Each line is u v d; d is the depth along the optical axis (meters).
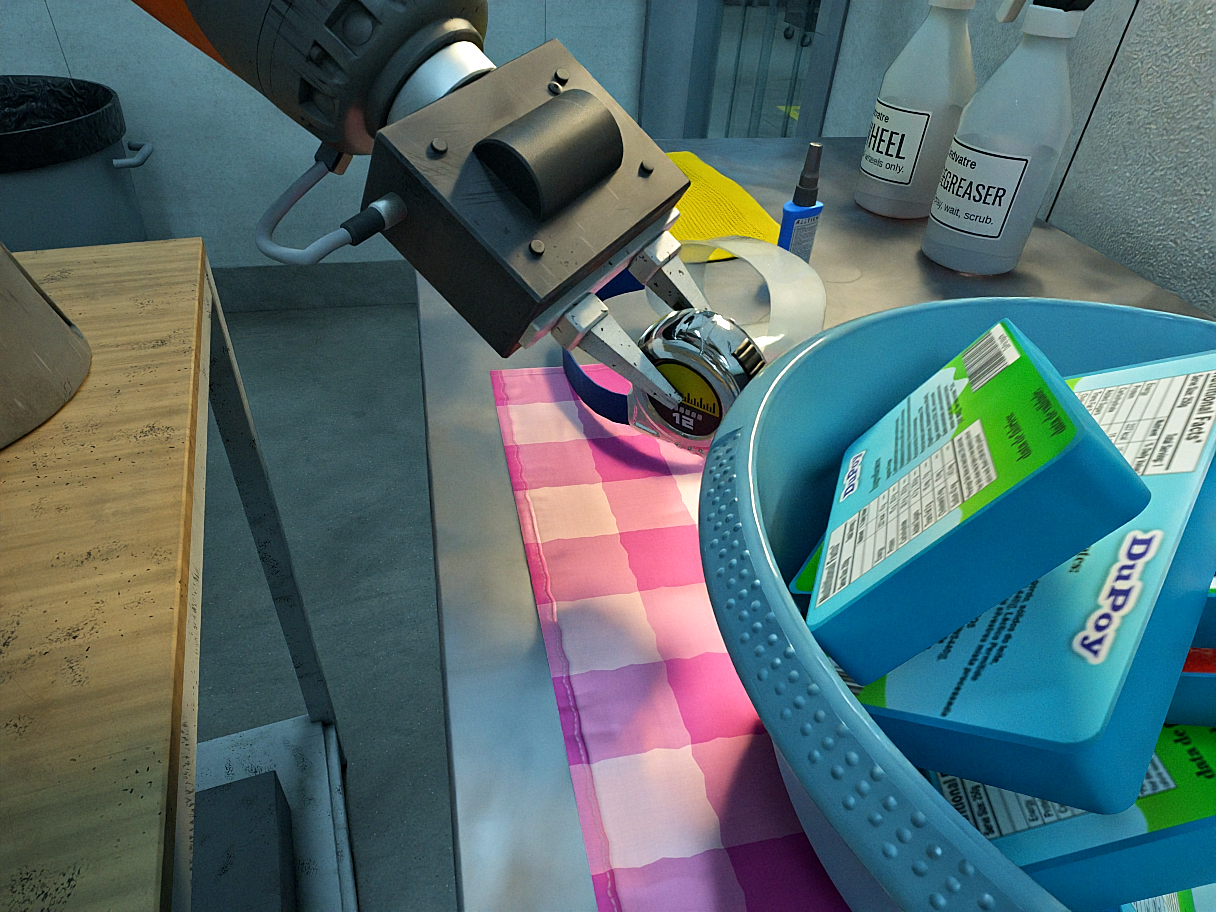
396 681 1.376
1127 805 0.155
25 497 0.428
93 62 1.949
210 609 1.483
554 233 0.299
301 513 1.708
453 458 0.442
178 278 0.649
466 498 0.415
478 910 0.253
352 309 2.471
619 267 0.333
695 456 0.453
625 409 0.457
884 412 0.326
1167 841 0.180
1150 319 0.323
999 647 0.184
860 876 0.207
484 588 0.365
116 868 0.278
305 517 1.698
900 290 0.652
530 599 0.361
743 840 0.275
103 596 0.376
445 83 0.303
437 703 1.344
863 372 0.310
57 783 0.301
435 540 0.389
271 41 0.292
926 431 0.243
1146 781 0.193
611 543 0.392
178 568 0.393
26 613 0.365
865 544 0.204
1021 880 0.135
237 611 1.482
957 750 0.176
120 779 0.304
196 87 2.029
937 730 0.176
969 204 0.653
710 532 0.216
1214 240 0.664
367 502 1.747
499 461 0.441
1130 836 0.184
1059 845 0.192
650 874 0.264
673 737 0.306
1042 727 0.160
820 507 0.322
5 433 0.458
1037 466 0.159
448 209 0.285
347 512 1.718
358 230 0.288
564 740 0.303
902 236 0.752
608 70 2.221
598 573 0.375
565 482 0.428
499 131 0.293
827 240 0.734
